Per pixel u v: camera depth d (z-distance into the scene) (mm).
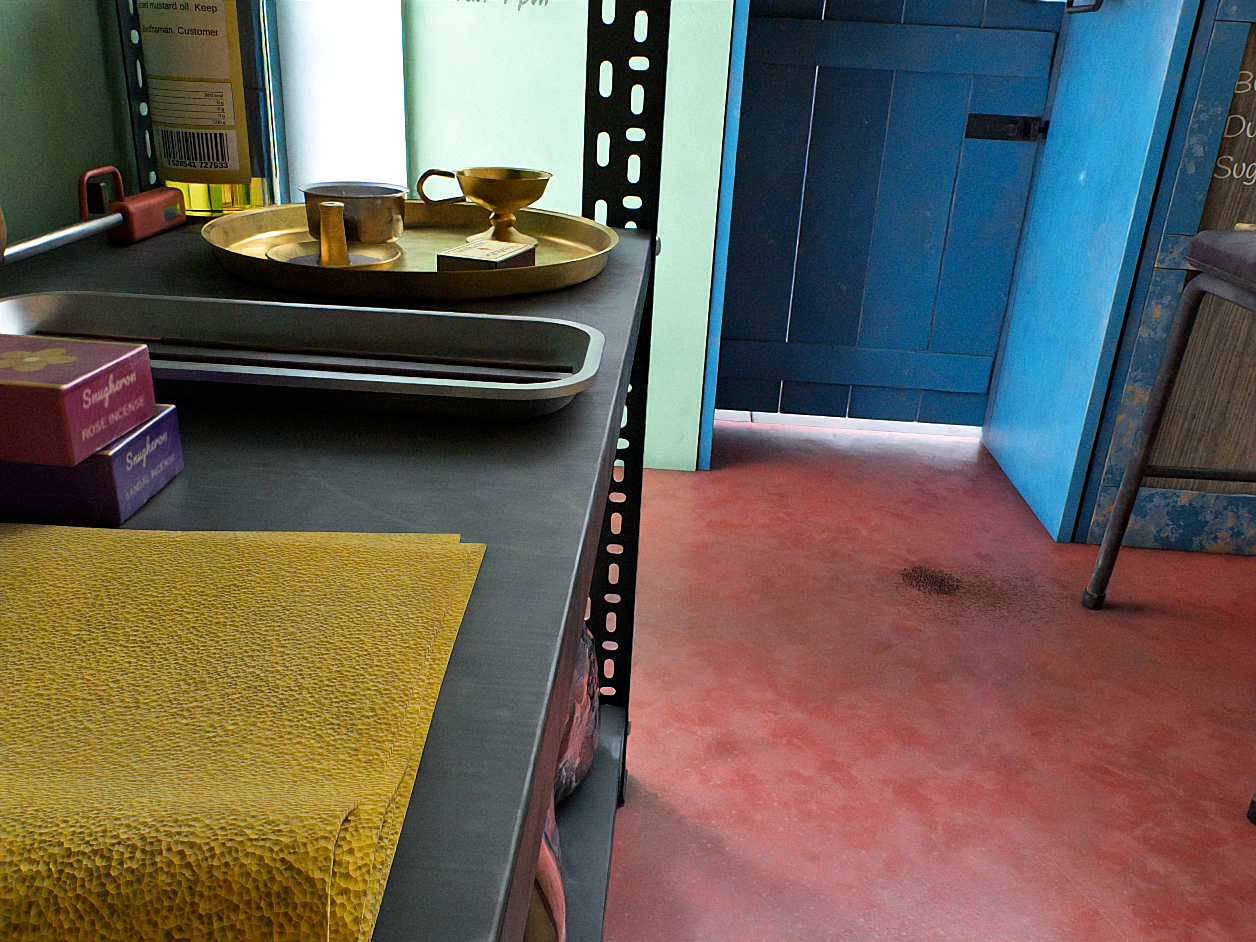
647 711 1075
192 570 245
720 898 843
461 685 220
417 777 192
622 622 919
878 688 1136
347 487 312
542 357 437
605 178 772
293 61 1469
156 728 192
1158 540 1499
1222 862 911
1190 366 1406
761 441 1839
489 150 1519
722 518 1528
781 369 1845
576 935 703
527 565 272
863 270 1783
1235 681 1185
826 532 1501
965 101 1670
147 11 674
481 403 362
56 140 671
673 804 945
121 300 443
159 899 141
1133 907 856
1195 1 1228
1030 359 1665
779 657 1184
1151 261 1350
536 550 280
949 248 1760
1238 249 1041
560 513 303
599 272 611
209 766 179
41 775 175
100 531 263
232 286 544
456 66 1477
